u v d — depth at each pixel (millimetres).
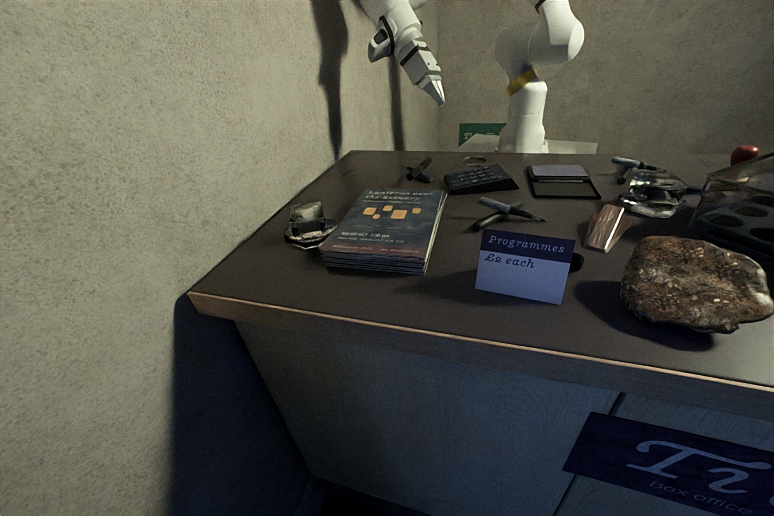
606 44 1820
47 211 330
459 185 645
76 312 361
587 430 455
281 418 775
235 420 622
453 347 372
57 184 335
